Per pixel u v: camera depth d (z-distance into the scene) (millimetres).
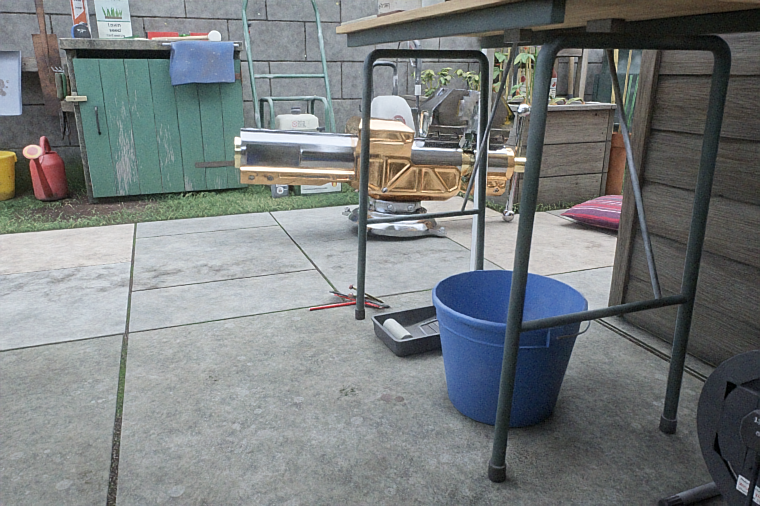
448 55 1370
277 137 2074
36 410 1096
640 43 761
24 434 1024
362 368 1249
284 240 2195
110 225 2414
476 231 1671
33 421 1062
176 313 1535
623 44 753
